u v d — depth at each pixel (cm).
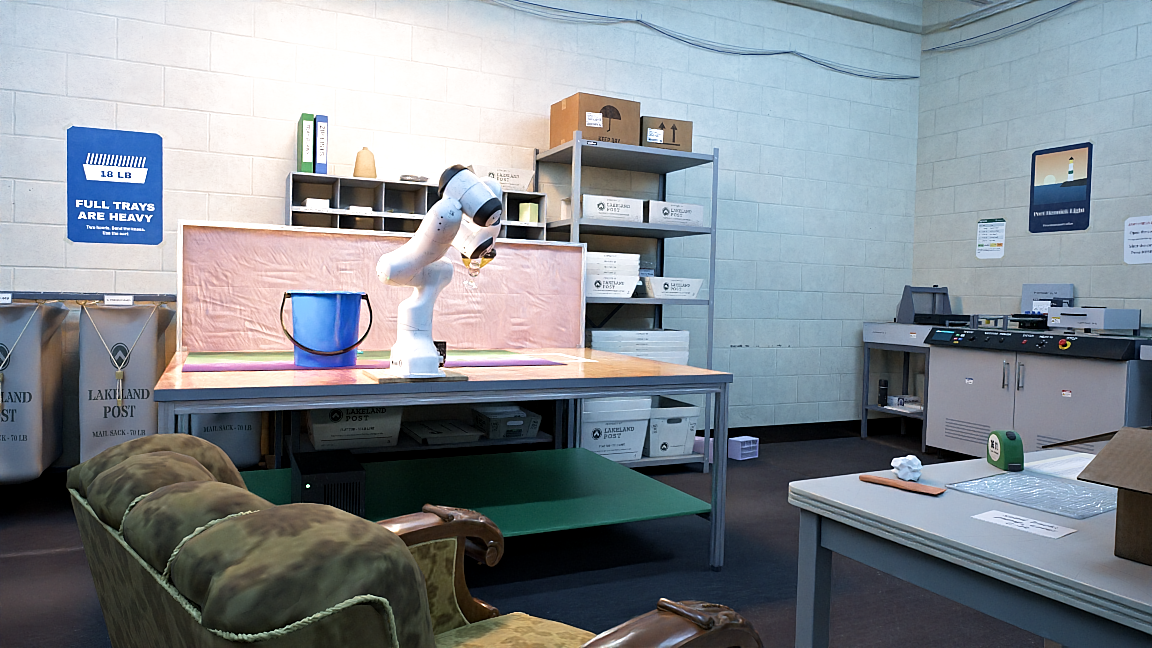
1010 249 523.6
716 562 286.8
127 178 370.8
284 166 400.9
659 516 279.4
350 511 254.7
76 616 234.0
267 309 335.4
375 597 69.2
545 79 461.3
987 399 467.8
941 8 576.1
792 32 539.2
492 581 271.9
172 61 377.0
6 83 348.9
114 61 366.6
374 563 71.7
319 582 67.9
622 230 441.6
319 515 76.4
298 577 67.3
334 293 265.0
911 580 104.4
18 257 353.5
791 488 121.0
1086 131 477.6
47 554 286.1
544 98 461.5
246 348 331.6
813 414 561.5
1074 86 484.7
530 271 388.6
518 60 453.5
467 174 230.6
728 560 300.0
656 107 494.8
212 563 69.1
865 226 575.8
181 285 317.8
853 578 283.9
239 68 389.9
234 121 389.9
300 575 67.6
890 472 132.0
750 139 527.5
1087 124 477.1
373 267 354.1
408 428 406.0
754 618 246.2
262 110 395.3
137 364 328.5
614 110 427.4
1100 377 407.3
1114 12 462.9
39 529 314.5
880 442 559.2
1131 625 77.3
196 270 322.8
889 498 114.6
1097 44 471.9
